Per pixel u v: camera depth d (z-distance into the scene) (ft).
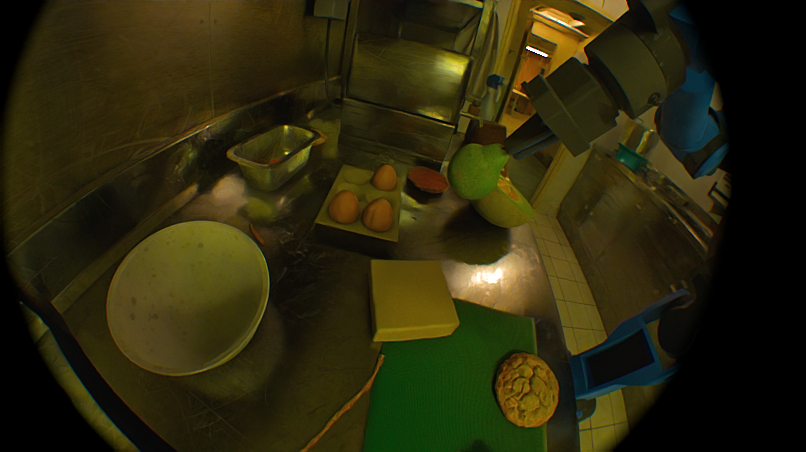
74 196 0.504
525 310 0.837
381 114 1.673
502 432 0.423
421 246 1.114
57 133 0.411
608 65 0.403
